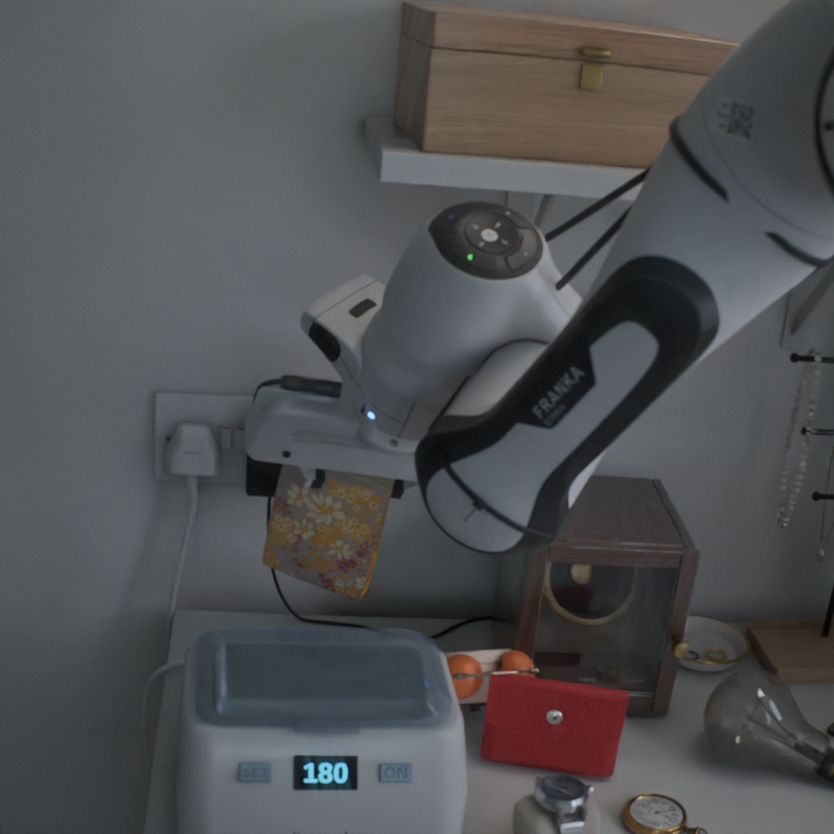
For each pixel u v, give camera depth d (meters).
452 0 1.050
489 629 1.229
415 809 0.864
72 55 1.035
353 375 0.886
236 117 1.069
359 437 0.939
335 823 0.860
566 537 1.048
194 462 1.143
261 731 0.854
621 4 1.063
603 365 0.661
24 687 1.249
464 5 1.052
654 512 1.110
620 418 0.678
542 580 1.042
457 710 0.898
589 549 1.034
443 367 0.823
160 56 1.044
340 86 1.068
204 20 1.036
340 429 0.933
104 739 1.279
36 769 1.286
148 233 1.098
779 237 0.603
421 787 0.865
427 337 0.805
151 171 1.079
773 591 1.290
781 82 0.558
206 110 1.064
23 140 1.057
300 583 1.234
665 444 1.217
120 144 1.067
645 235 0.633
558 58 0.903
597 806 0.976
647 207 0.638
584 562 1.038
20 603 1.215
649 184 0.644
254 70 1.056
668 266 0.624
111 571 1.211
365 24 1.051
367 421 0.940
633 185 0.749
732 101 0.586
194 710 0.868
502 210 0.795
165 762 0.982
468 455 0.740
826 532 1.271
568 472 0.716
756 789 1.006
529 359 0.787
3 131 1.052
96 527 1.193
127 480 1.179
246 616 1.213
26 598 1.213
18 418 1.147
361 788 0.859
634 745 1.059
